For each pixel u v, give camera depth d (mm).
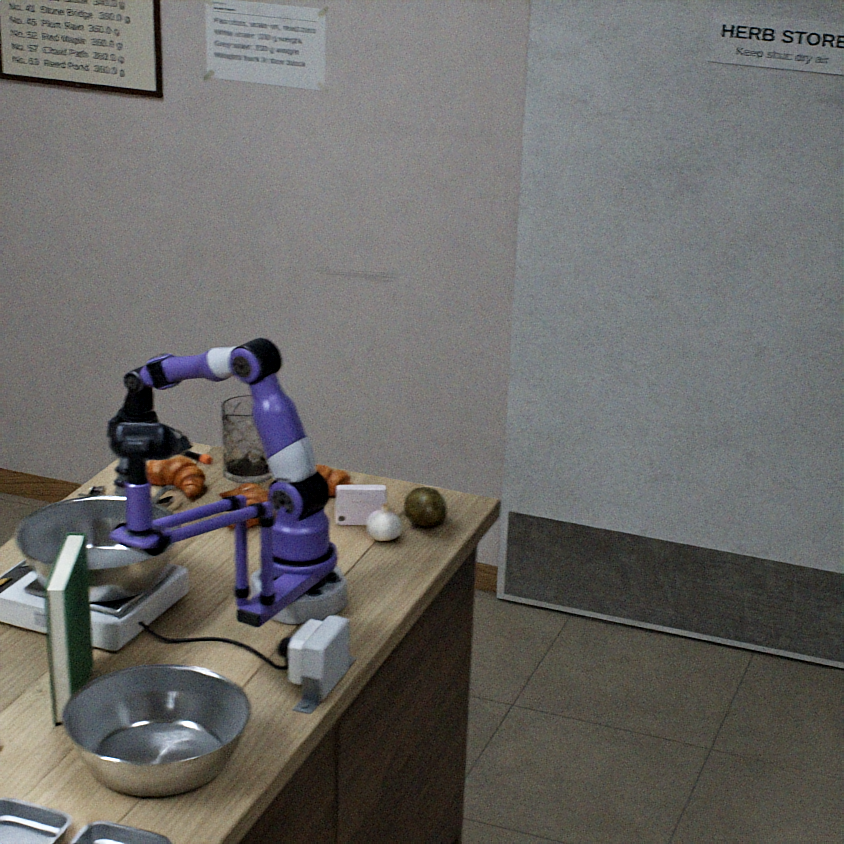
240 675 2726
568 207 4091
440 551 3101
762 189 3913
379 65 4169
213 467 3385
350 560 3065
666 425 4227
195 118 4398
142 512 2444
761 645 4376
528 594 4556
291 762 2543
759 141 3873
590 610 4510
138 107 4443
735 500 4243
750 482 4210
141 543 2443
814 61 3759
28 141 4598
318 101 4262
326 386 4579
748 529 4261
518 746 4016
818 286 3957
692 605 4399
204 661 2760
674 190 3985
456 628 3292
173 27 4318
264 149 4365
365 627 2863
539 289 4201
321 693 2657
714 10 3793
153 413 2993
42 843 2345
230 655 2778
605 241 4093
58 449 4975
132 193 4550
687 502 4290
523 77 4056
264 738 2576
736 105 3859
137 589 2782
